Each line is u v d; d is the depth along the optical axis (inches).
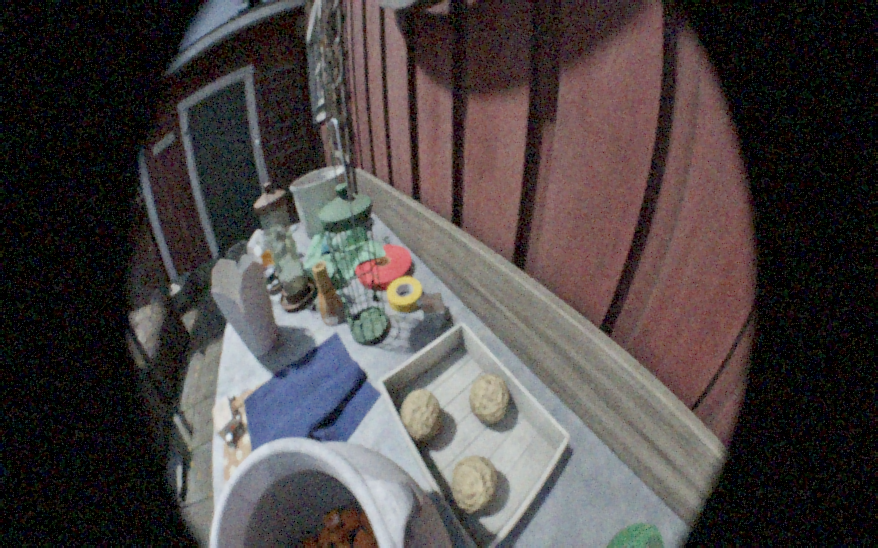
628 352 8.19
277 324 16.33
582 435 9.92
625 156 6.42
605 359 8.55
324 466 4.21
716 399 3.98
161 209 48.20
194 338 51.49
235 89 61.60
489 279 14.64
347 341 15.48
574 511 7.18
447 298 18.87
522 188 11.73
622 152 6.48
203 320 59.41
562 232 10.22
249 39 53.96
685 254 5.02
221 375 11.69
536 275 12.46
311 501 6.60
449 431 10.92
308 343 15.12
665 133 4.92
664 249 6.26
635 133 5.73
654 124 4.90
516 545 6.69
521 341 13.53
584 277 9.74
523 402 10.88
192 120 49.38
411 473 9.41
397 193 23.94
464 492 7.25
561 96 7.92
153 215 44.04
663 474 5.61
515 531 7.16
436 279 20.80
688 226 4.69
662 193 5.80
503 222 13.55
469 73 11.79
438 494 7.40
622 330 8.92
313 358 14.12
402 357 14.61
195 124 51.52
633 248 7.63
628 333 8.63
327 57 34.00
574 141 8.21
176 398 32.45
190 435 27.63
